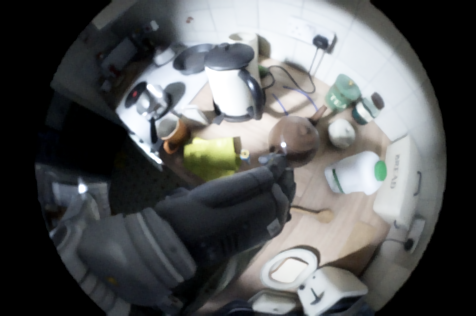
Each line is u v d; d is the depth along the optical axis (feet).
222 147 1.324
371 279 0.592
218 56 0.781
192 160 1.347
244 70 0.799
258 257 1.209
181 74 1.673
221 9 0.915
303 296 0.807
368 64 0.669
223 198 0.282
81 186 0.447
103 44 1.212
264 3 0.672
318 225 1.192
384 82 0.656
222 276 2.411
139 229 0.177
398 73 0.367
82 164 5.491
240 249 0.298
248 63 0.783
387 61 0.402
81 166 5.182
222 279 2.199
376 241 0.975
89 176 3.382
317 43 0.816
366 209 1.121
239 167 1.380
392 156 1.000
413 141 0.624
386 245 0.812
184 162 1.382
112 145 5.309
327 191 1.242
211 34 1.508
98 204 0.482
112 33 1.175
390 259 0.520
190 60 1.680
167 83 1.693
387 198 0.867
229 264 2.807
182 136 1.324
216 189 0.287
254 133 1.420
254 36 1.203
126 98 1.778
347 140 1.060
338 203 1.201
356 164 0.723
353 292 0.426
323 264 1.080
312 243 1.162
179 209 0.243
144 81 1.789
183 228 0.227
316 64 1.246
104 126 5.790
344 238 1.107
